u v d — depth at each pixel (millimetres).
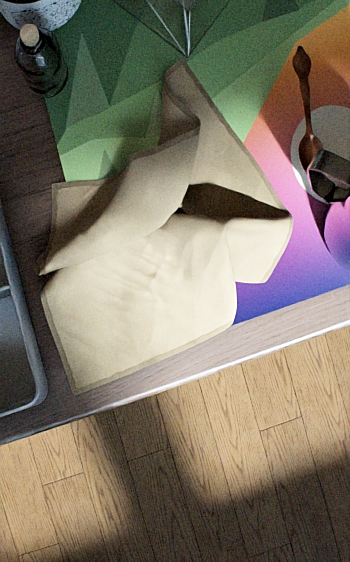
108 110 707
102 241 667
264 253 682
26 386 685
